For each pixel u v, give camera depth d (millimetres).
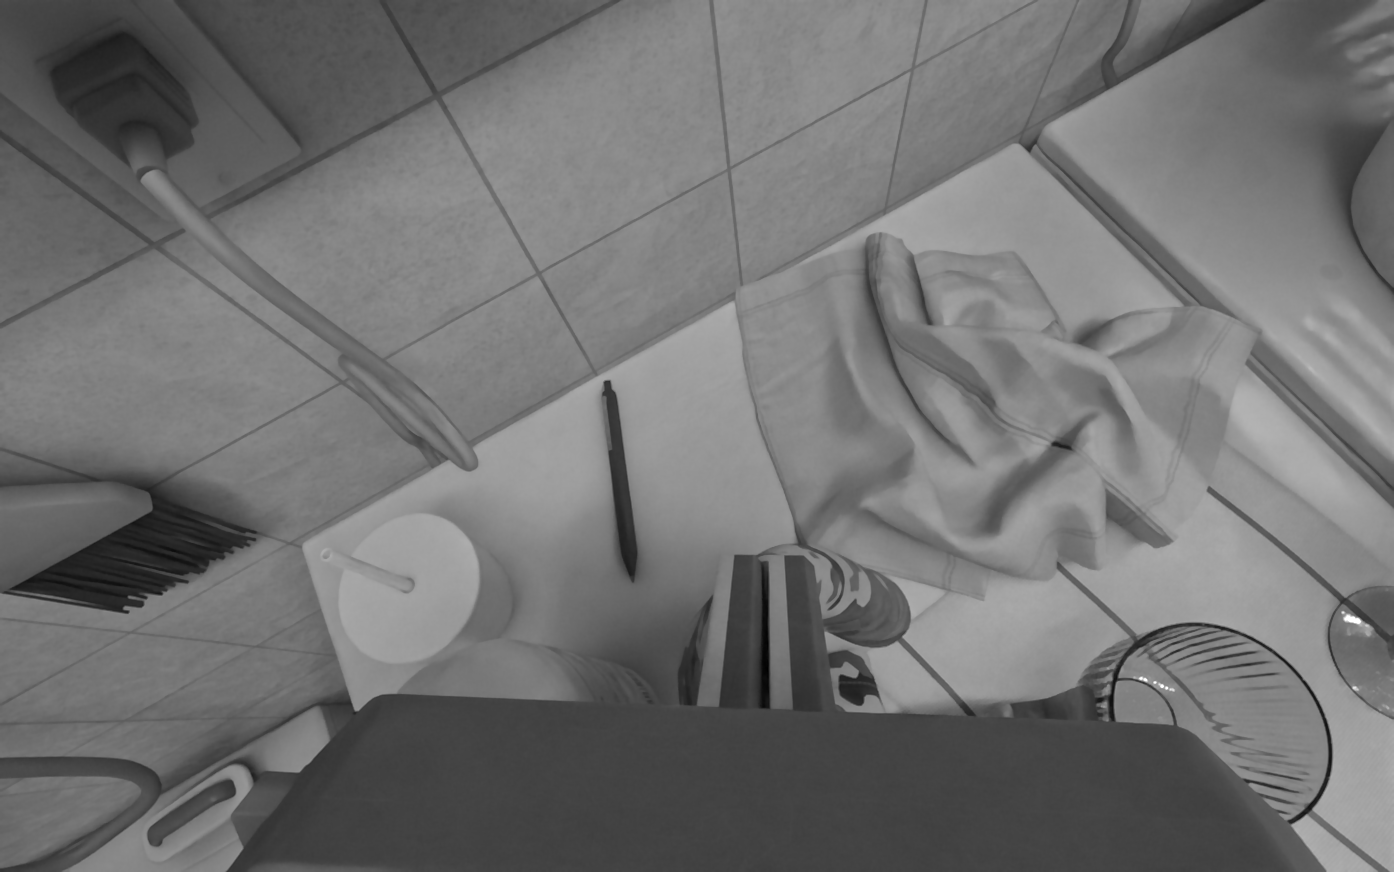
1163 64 522
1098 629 397
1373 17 510
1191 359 436
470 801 69
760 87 435
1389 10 510
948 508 414
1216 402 429
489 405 578
